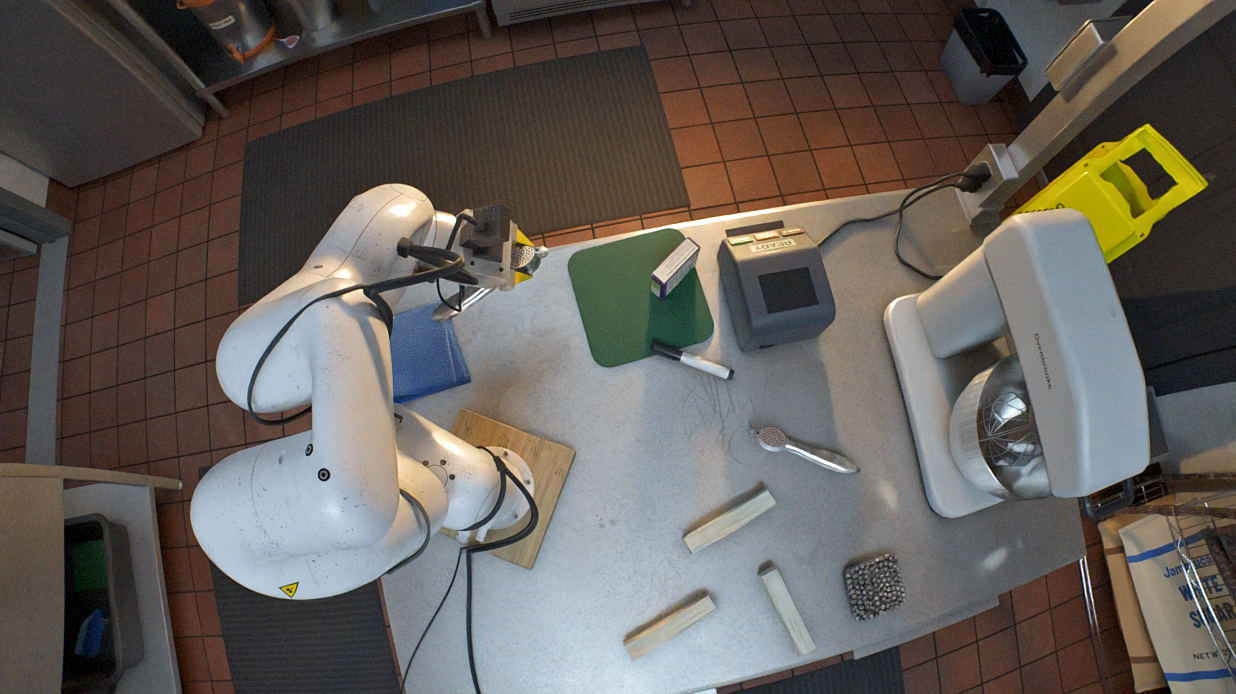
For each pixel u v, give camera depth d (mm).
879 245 1071
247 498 376
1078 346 616
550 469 974
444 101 2181
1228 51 1302
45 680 1158
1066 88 725
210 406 1936
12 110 1704
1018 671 1685
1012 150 901
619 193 2077
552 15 2206
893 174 2095
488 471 691
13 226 1949
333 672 1729
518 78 2195
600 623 935
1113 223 1246
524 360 1032
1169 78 1434
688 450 995
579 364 1029
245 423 1921
